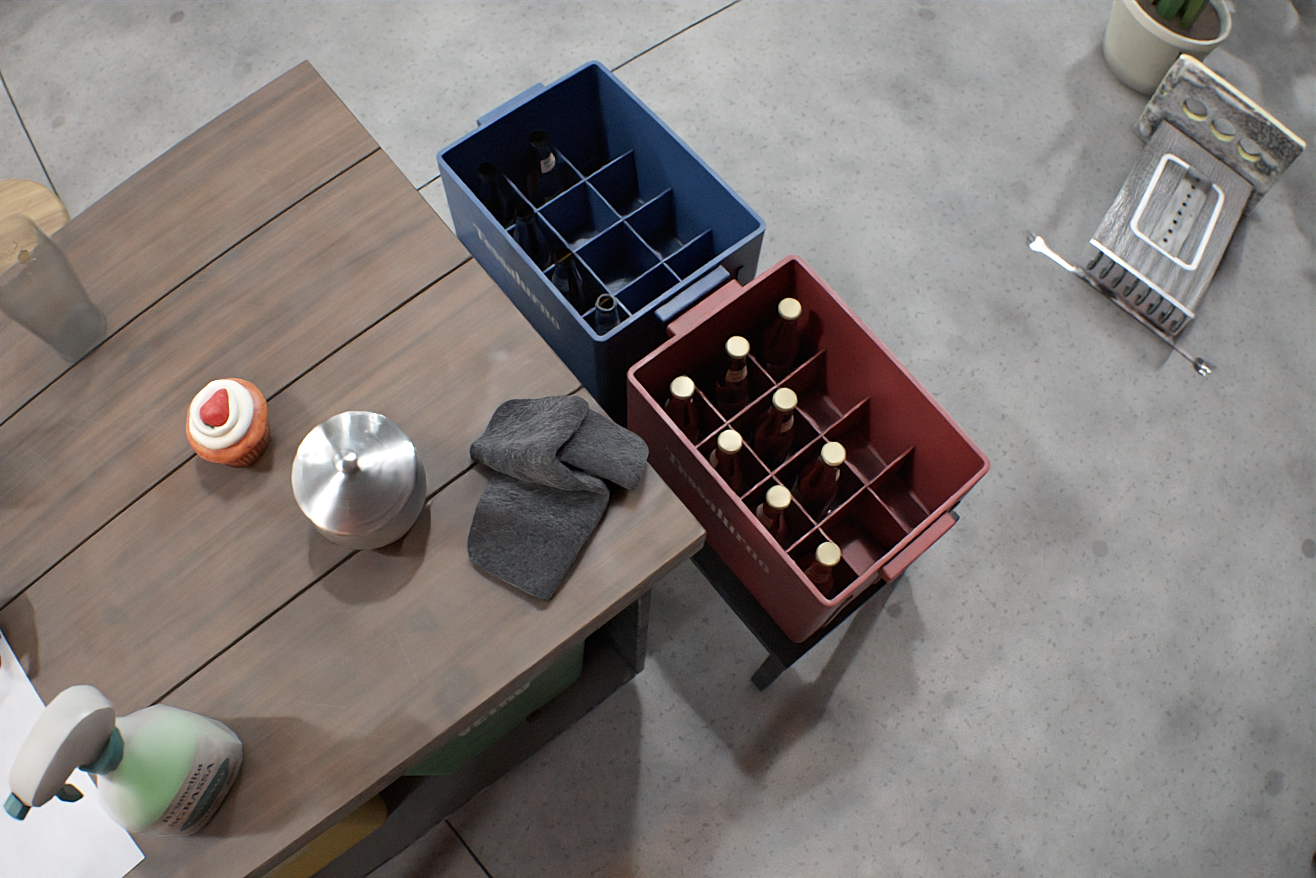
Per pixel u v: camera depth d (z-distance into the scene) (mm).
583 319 1395
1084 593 1859
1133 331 2057
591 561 850
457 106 2228
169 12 2358
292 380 903
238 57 2292
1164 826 1698
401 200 969
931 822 1713
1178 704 1781
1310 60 2391
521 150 1621
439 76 2260
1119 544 1893
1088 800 1721
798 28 2324
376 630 826
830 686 1800
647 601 1197
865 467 1590
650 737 1766
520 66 2270
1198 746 1751
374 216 963
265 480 870
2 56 2330
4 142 2220
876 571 1307
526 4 2341
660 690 1795
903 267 2096
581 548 853
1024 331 2050
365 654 819
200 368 906
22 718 787
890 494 1576
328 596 835
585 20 2322
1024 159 2205
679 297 1419
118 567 839
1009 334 2047
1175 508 1920
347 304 929
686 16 2330
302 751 790
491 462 854
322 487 777
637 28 2314
